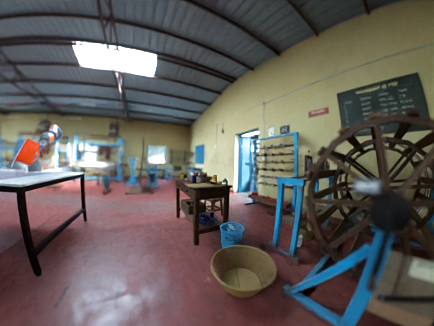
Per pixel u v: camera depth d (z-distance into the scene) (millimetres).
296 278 833
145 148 7448
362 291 325
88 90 4037
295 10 1486
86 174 5827
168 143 8123
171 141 8215
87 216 1729
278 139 2900
